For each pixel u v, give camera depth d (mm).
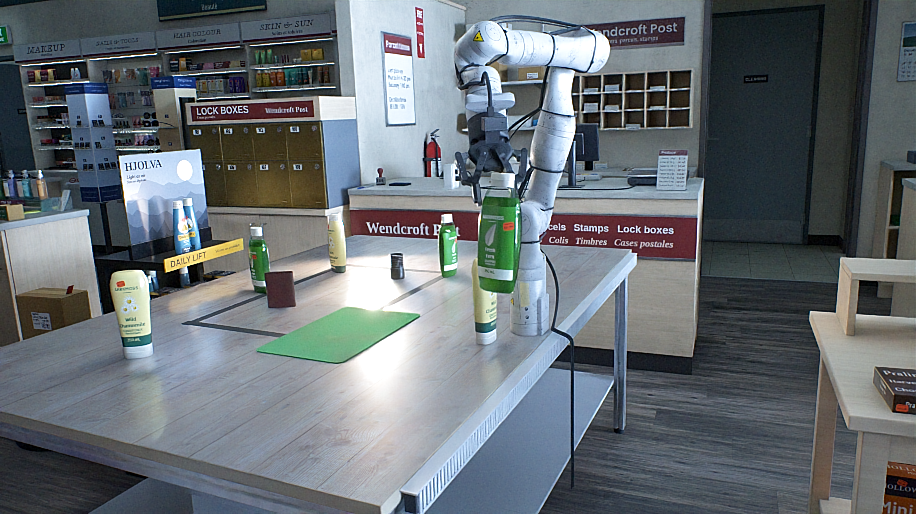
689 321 3280
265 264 2200
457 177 3660
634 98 5137
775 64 6050
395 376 1444
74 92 4895
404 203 3732
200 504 1556
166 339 1747
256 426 1232
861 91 4618
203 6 6412
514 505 1890
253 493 1104
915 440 1224
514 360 1512
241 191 3952
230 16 6357
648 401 3064
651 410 2972
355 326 1788
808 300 4523
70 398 1389
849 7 5764
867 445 1247
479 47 1275
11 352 1688
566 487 2391
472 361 1515
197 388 1418
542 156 1571
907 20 4409
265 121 3789
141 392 1407
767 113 6155
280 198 3858
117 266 2376
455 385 1385
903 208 3357
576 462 2558
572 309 1881
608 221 3323
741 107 6225
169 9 6567
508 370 1455
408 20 4565
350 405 1307
